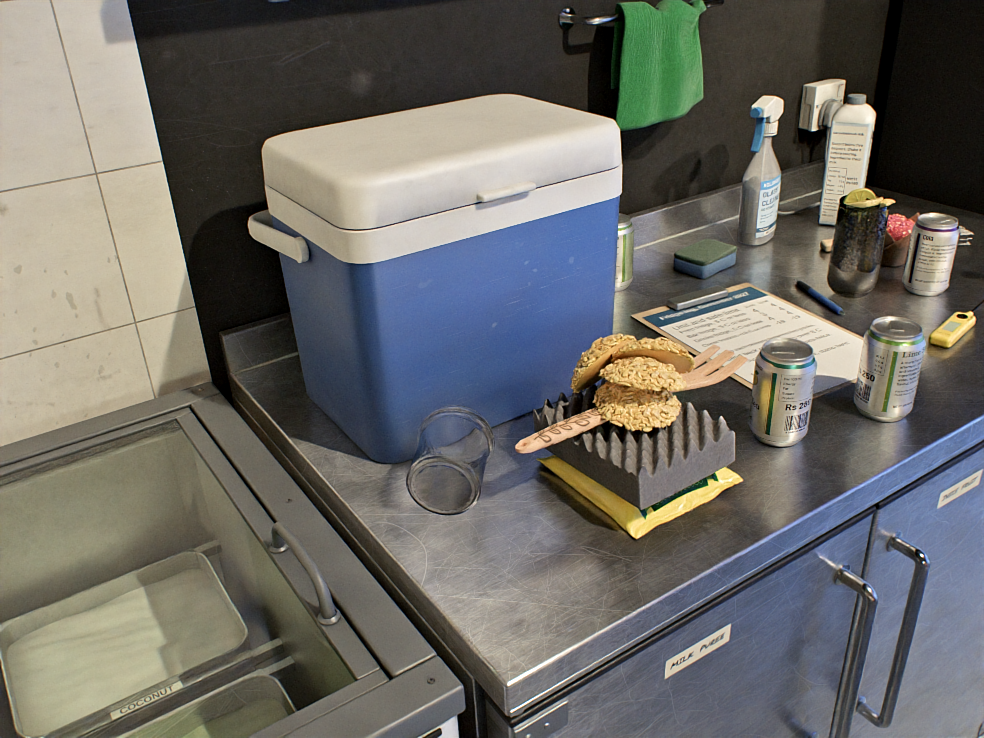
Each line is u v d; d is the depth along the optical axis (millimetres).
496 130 1009
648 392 927
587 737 838
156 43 1058
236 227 1198
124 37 1036
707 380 979
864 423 1059
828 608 1023
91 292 1125
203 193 1156
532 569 861
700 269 1451
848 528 975
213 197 1165
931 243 1317
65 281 1102
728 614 899
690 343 1252
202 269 1194
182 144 1118
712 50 1557
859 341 1234
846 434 1040
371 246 892
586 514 932
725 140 1661
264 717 962
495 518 933
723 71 1591
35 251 1070
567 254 1043
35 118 1017
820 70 1735
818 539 949
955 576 1206
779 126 1730
